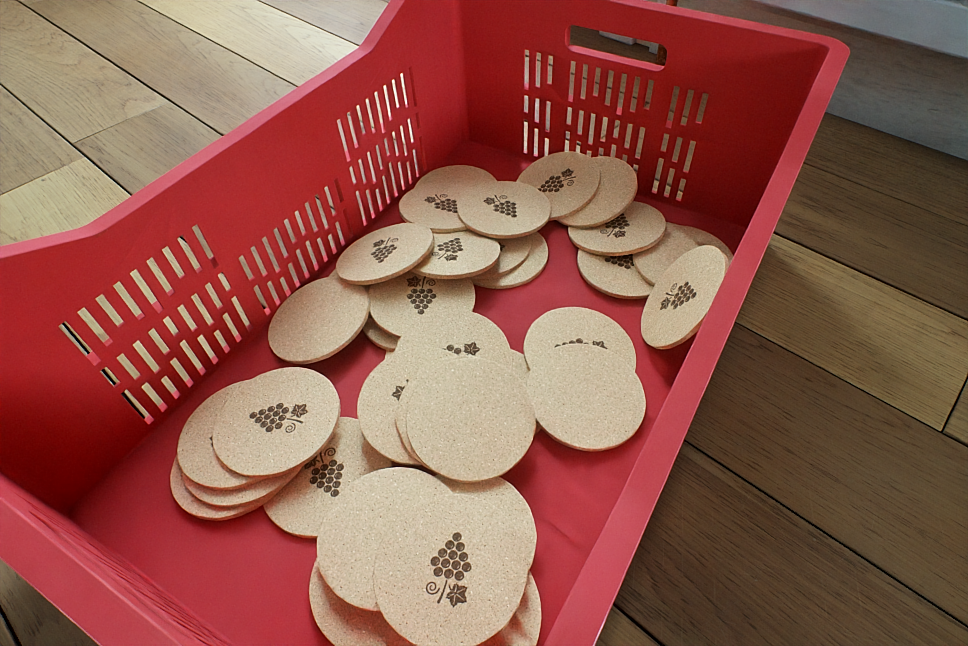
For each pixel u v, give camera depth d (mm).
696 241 607
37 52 985
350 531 410
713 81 551
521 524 417
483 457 440
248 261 517
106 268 408
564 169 670
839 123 789
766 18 789
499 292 586
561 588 406
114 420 458
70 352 407
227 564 422
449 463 437
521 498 429
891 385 523
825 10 664
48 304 383
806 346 553
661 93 585
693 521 449
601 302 574
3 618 419
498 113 704
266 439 459
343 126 558
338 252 621
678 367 523
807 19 759
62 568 228
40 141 810
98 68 943
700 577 423
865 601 410
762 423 502
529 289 588
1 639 408
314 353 522
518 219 621
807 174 720
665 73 569
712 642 396
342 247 624
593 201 636
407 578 384
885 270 613
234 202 481
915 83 719
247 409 479
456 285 567
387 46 570
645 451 282
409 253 565
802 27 766
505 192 655
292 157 517
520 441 447
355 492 429
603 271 588
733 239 627
